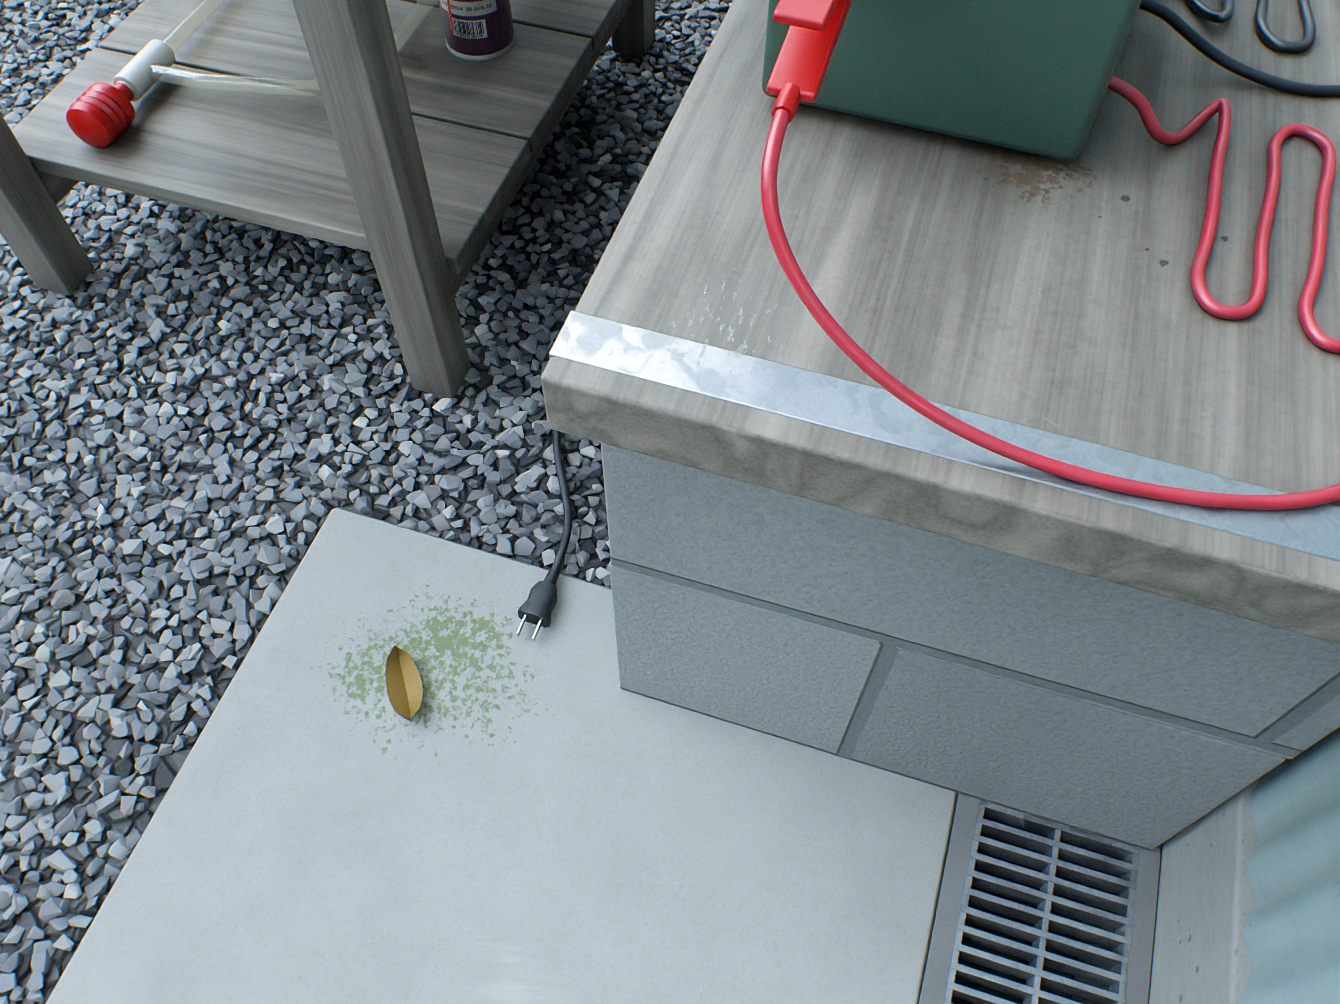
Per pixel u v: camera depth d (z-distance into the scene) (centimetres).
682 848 72.3
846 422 40.2
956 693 62.0
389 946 68.6
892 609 56.1
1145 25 54.5
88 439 91.0
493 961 68.2
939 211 46.6
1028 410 40.7
